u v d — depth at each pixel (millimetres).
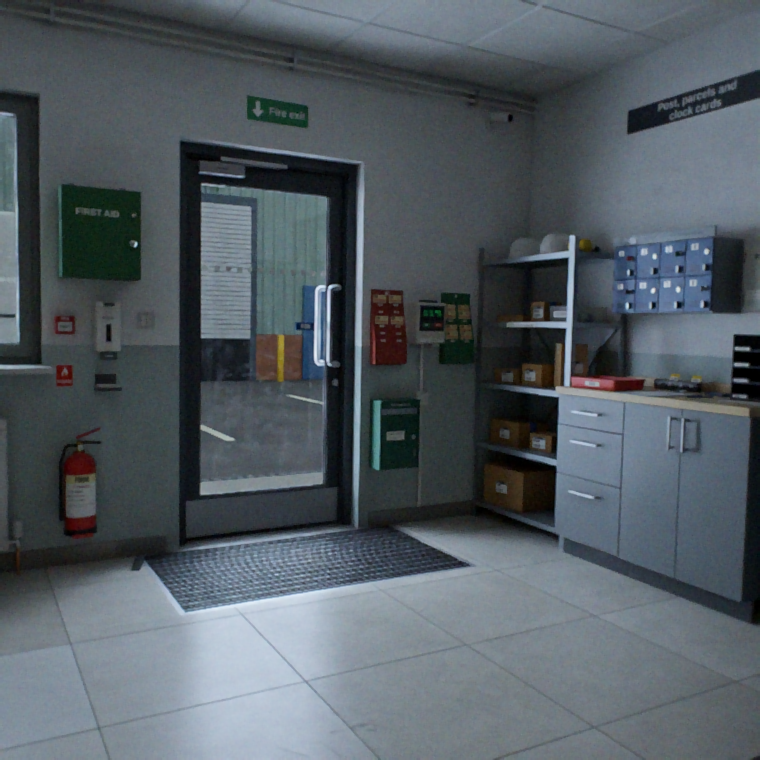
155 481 3894
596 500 3762
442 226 4629
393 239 4470
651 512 3462
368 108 4332
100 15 3559
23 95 3554
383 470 4546
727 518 3117
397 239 4483
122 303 3755
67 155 3588
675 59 3933
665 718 2336
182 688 2469
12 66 3451
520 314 4968
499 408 4938
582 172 4532
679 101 3911
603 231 4392
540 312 4442
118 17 3654
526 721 2303
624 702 2433
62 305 3622
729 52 3658
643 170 4128
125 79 3689
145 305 3809
